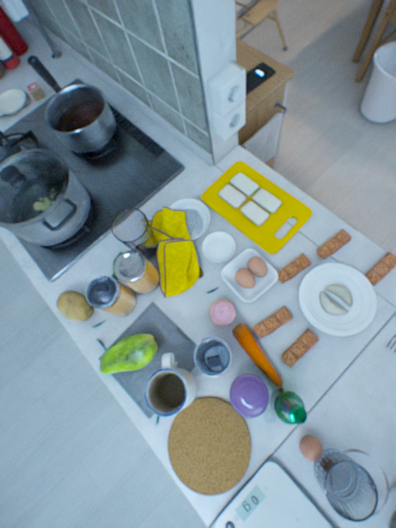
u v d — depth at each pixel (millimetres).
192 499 586
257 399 570
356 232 740
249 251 731
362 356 639
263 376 649
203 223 791
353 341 652
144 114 970
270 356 662
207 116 698
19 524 1340
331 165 1805
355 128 1880
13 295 1753
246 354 669
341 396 617
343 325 656
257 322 691
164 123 897
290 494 555
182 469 597
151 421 644
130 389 672
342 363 639
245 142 1075
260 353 640
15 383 1567
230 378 656
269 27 2312
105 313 744
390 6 1630
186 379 583
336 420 603
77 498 1348
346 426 598
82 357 1573
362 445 583
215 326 700
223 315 653
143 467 1360
